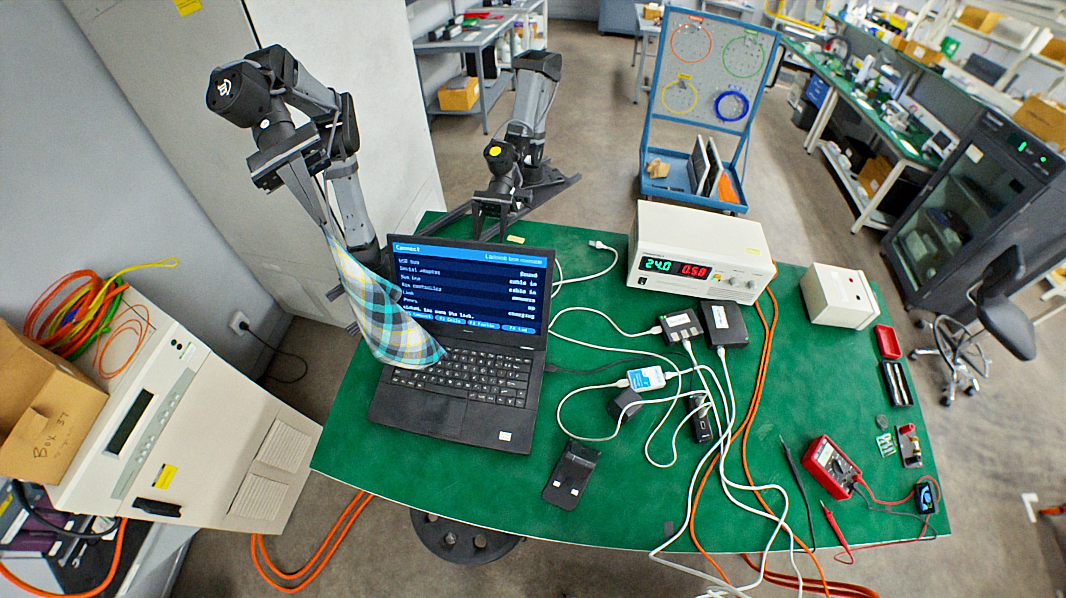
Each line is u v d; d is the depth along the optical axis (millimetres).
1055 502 789
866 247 1989
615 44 4366
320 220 433
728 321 781
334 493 1217
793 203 2250
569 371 744
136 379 511
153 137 780
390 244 698
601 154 2538
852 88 2127
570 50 4117
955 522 890
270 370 1543
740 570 993
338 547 1084
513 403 694
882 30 1969
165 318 607
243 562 987
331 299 869
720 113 1948
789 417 658
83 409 419
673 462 602
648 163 2173
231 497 788
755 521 537
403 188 1326
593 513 580
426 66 2597
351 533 1124
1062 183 691
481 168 2448
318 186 864
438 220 1014
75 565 426
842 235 2058
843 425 627
